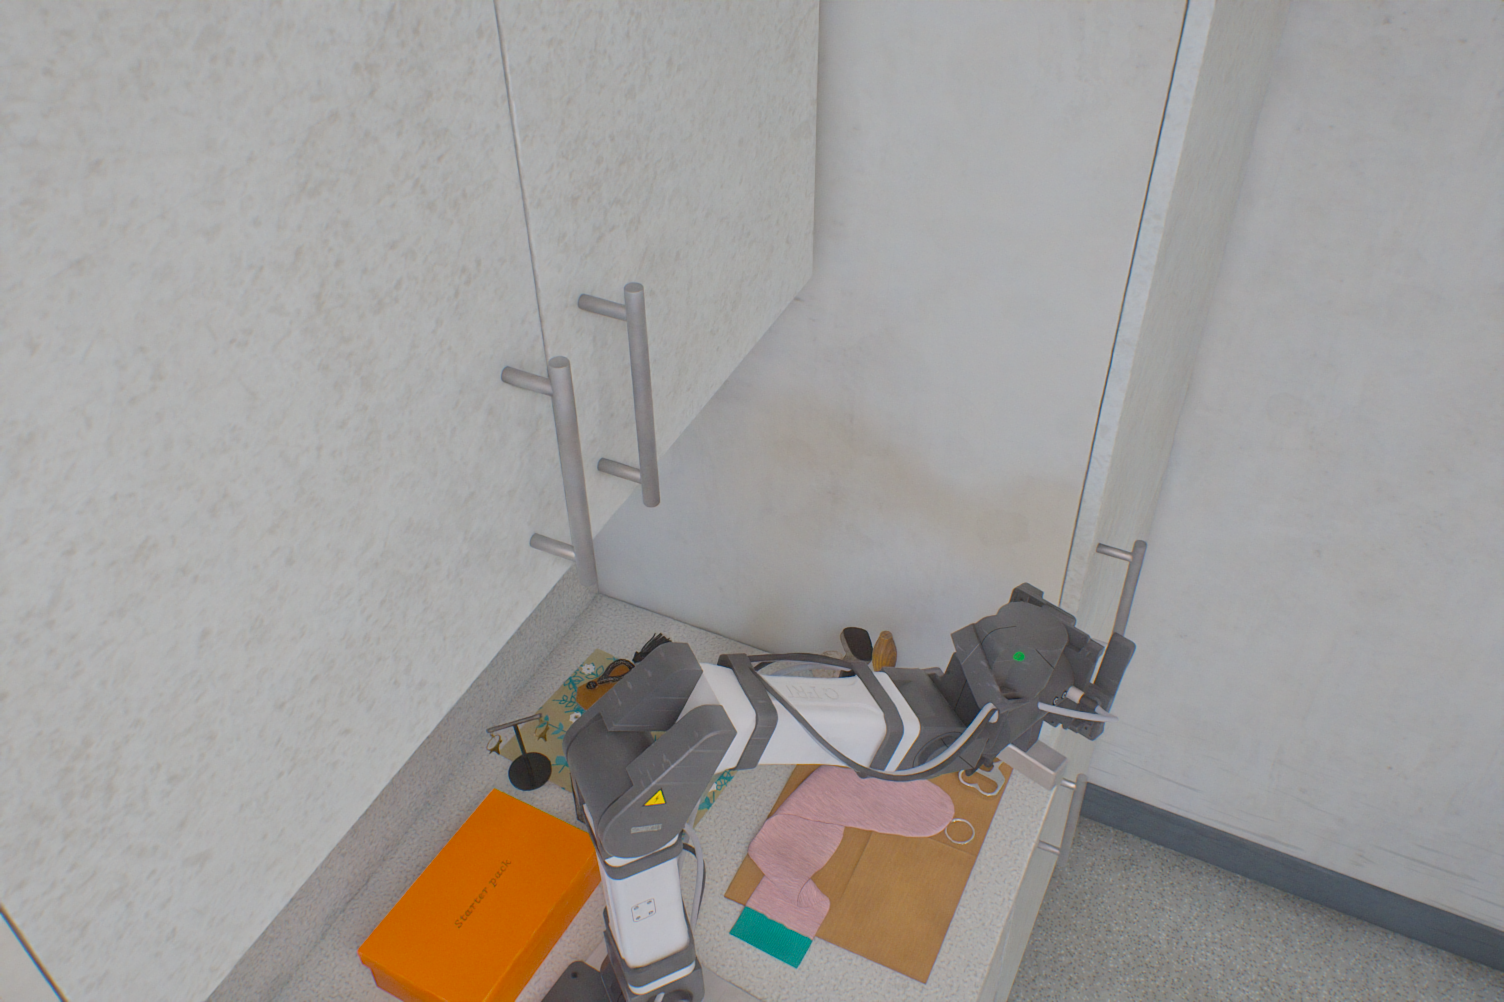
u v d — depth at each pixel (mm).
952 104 1041
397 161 622
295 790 692
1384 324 1659
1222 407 1826
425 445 706
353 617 693
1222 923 2307
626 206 830
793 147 1048
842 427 1295
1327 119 1541
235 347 562
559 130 738
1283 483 1858
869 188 1118
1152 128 985
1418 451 1743
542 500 839
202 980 668
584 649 1566
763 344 1274
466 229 685
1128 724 2281
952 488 1281
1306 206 1612
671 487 1460
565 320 801
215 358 554
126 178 489
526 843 1293
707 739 884
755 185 1002
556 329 795
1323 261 1644
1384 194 1565
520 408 783
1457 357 1645
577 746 944
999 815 1390
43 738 530
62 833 554
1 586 491
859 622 1460
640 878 989
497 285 725
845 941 1281
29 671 514
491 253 711
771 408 1321
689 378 992
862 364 1236
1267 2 1233
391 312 649
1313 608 1966
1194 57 943
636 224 849
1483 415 1676
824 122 1099
